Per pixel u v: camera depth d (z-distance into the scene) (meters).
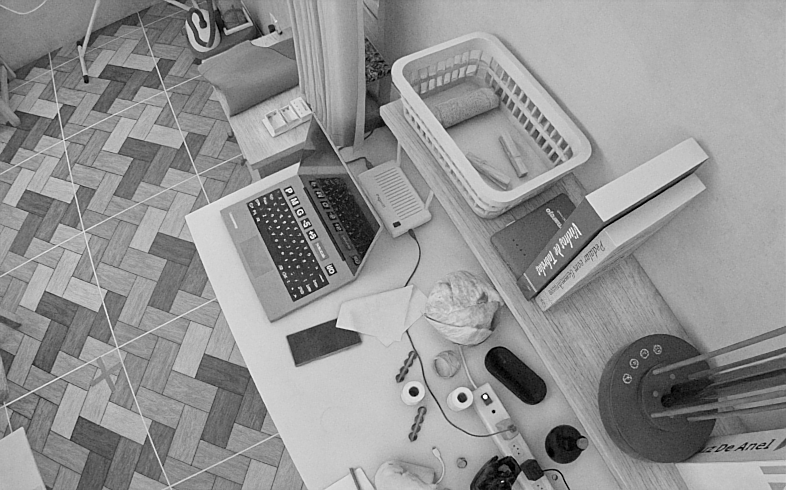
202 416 1.675
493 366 1.031
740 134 0.406
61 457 1.564
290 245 1.134
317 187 1.129
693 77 0.427
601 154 0.615
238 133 1.239
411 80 0.673
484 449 0.987
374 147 1.273
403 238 1.173
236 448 1.638
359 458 0.969
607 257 0.445
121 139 2.138
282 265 1.114
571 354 0.582
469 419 1.012
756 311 0.472
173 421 1.659
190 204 2.015
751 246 0.448
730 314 0.512
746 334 0.498
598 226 0.407
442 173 0.677
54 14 2.202
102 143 2.126
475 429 1.003
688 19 0.399
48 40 2.304
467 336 0.975
